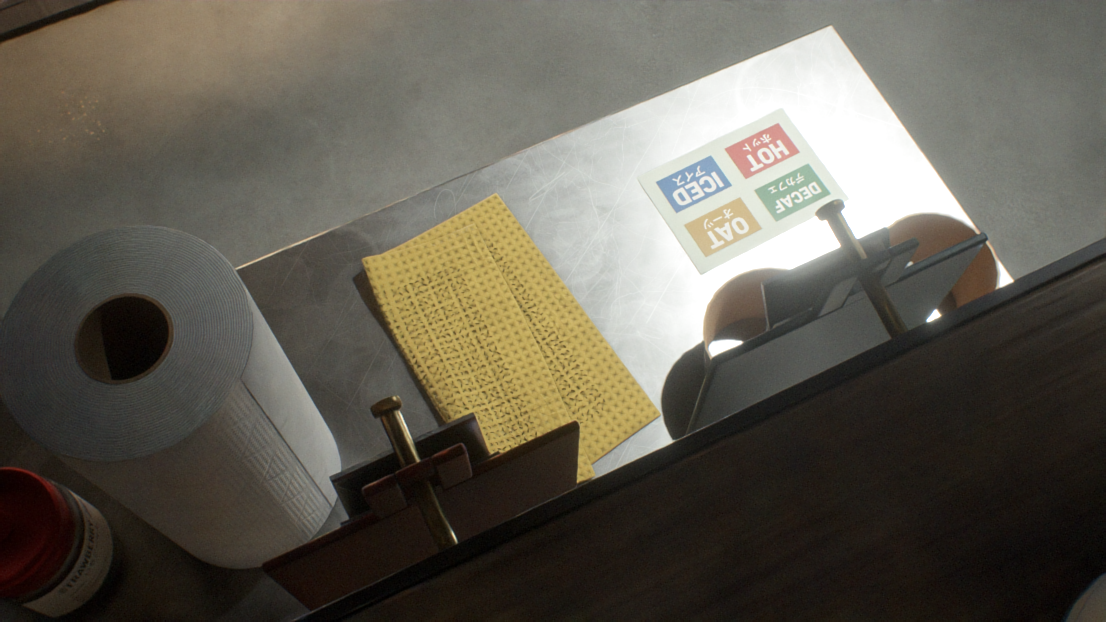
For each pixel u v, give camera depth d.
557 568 0.252
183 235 0.518
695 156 0.795
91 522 0.645
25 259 1.772
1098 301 0.278
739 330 0.742
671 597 0.250
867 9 1.960
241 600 0.673
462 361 0.726
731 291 0.704
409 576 0.252
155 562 0.682
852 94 0.816
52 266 0.512
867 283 0.291
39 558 0.595
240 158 1.845
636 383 0.724
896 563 0.252
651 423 0.717
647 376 0.729
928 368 0.271
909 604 0.249
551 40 1.936
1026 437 0.264
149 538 0.688
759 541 0.255
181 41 1.940
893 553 0.253
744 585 0.251
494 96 1.891
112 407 0.485
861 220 0.774
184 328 0.500
